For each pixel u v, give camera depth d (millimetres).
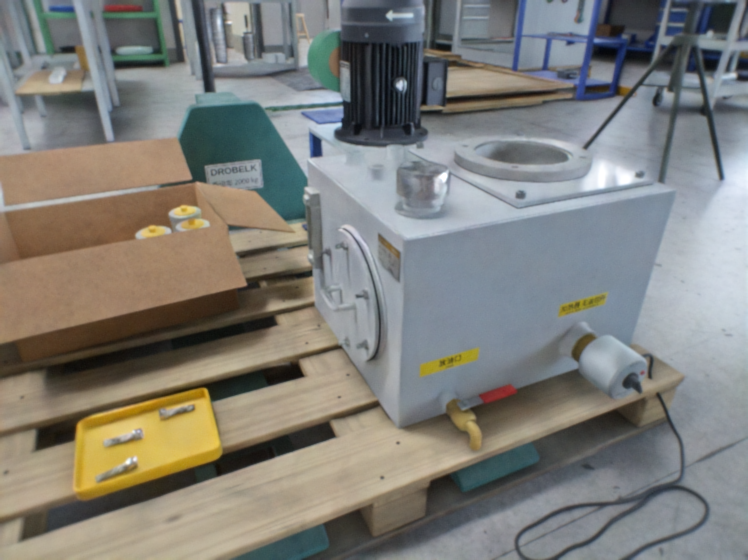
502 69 5116
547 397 913
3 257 1022
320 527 762
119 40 5986
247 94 4335
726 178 2413
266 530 683
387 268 750
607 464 934
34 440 844
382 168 884
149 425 842
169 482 893
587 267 864
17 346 969
